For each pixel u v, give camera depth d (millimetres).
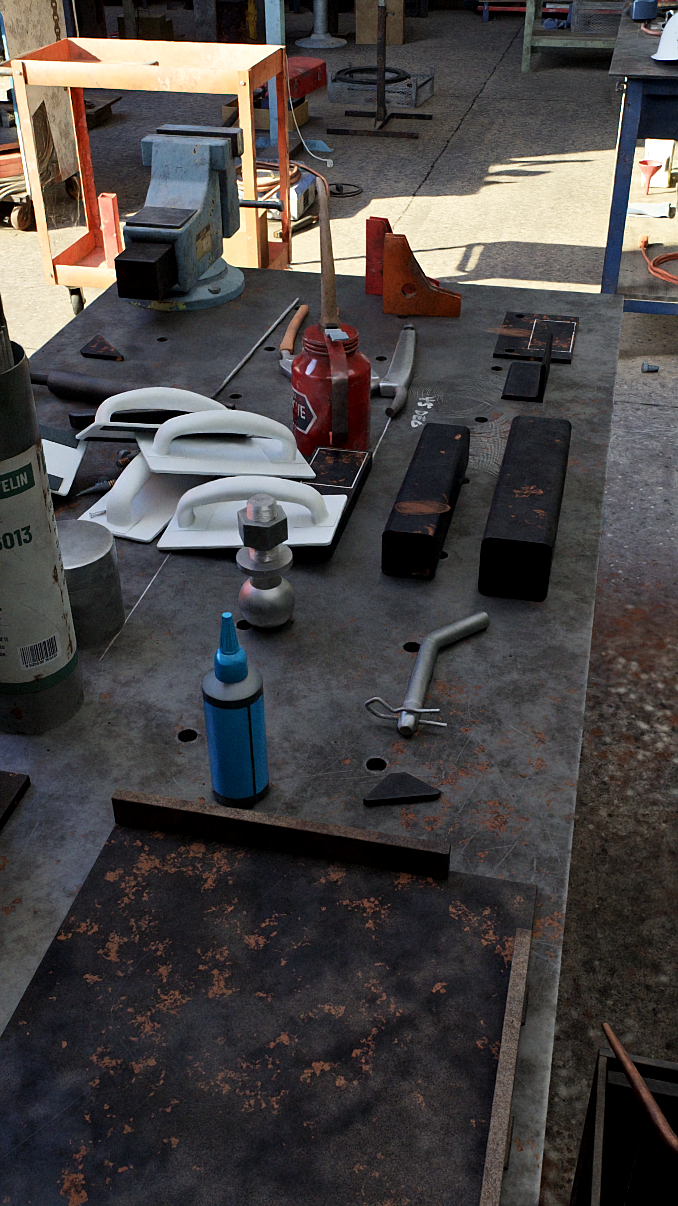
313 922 758
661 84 3288
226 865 798
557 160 5789
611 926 1881
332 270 1231
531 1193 618
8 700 902
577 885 1951
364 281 1772
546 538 1039
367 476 1262
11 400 778
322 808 852
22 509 818
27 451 804
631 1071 743
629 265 3849
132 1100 656
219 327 1622
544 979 728
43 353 1549
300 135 5867
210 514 1172
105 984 719
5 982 729
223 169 1686
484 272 4449
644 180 4586
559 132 6262
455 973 724
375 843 782
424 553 1128
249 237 3716
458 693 960
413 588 1087
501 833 830
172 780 877
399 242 1601
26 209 4865
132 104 6881
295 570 1113
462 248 4684
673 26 3300
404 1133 639
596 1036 1715
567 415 1387
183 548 1132
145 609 1061
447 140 6135
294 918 760
